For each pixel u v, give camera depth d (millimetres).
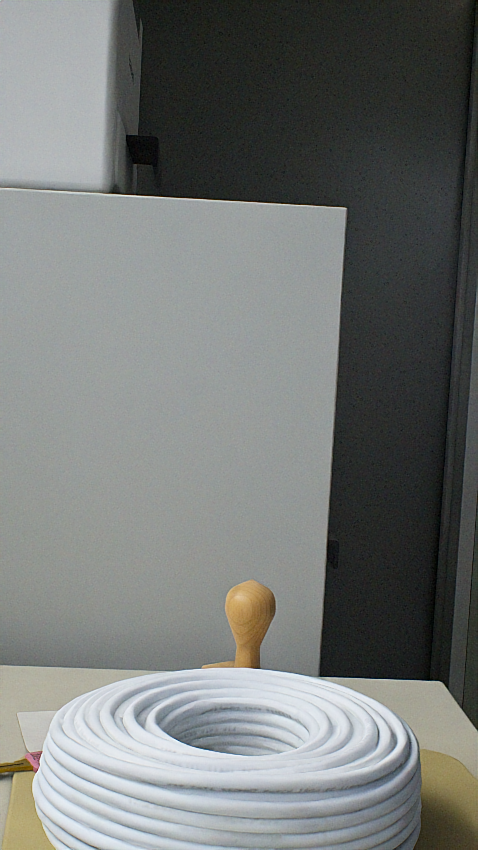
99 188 793
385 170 2192
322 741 493
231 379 793
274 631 811
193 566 804
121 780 443
